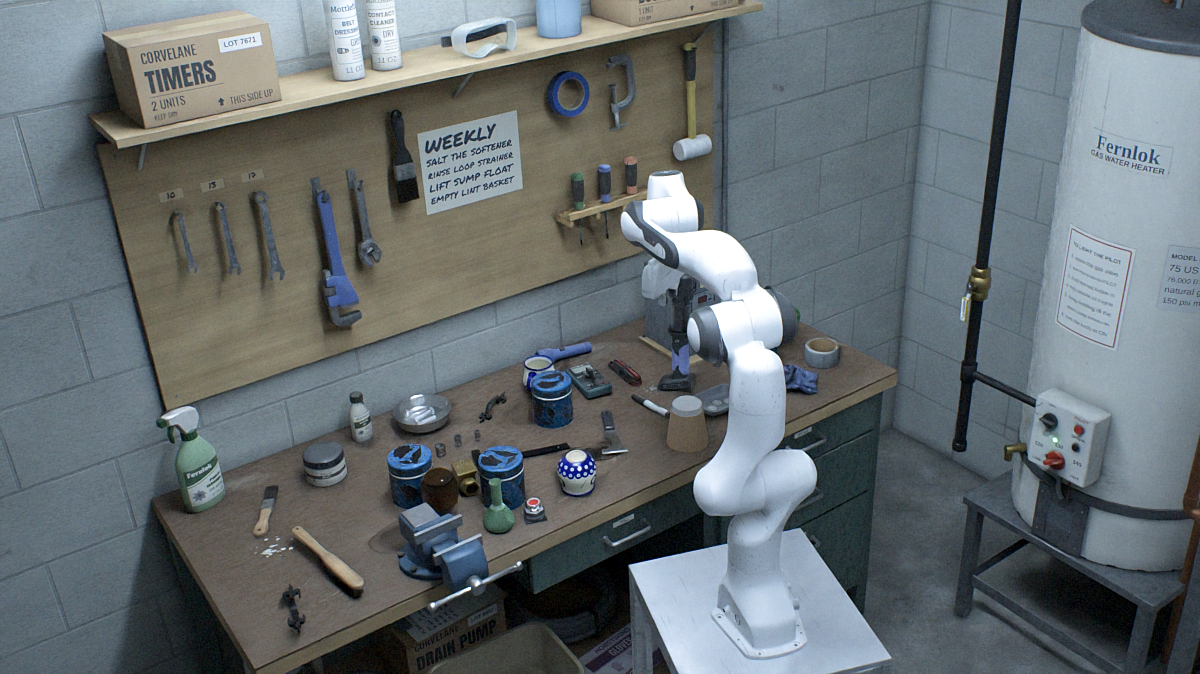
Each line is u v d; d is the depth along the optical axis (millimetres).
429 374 3038
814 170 3627
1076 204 2734
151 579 2776
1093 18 2601
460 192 2864
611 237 3209
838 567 3297
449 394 3063
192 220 2491
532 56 2609
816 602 2470
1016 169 3587
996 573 3649
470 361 3103
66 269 2393
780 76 3391
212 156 2465
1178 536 2920
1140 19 2547
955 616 3483
